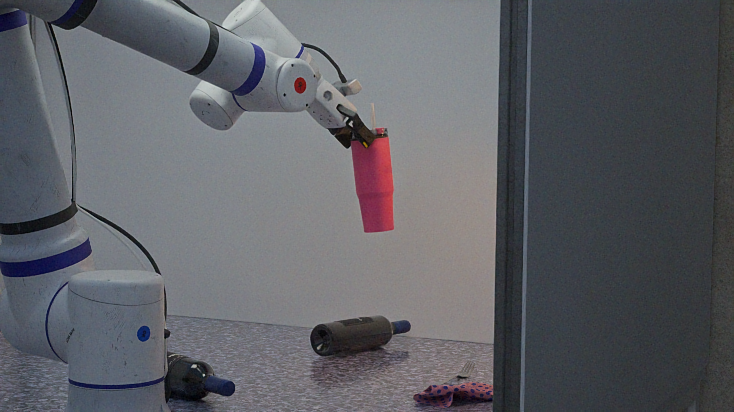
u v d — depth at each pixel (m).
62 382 2.778
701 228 2.918
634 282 2.404
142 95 3.650
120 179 3.697
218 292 3.588
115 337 2.207
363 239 3.400
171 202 3.632
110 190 3.713
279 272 3.507
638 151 2.390
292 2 3.441
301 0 3.430
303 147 3.454
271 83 2.466
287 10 3.449
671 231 2.655
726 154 3.070
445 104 3.284
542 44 1.876
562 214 1.995
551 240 1.951
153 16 2.276
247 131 3.520
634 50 2.335
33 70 2.278
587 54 2.077
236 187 3.545
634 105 2.351
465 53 3.254
